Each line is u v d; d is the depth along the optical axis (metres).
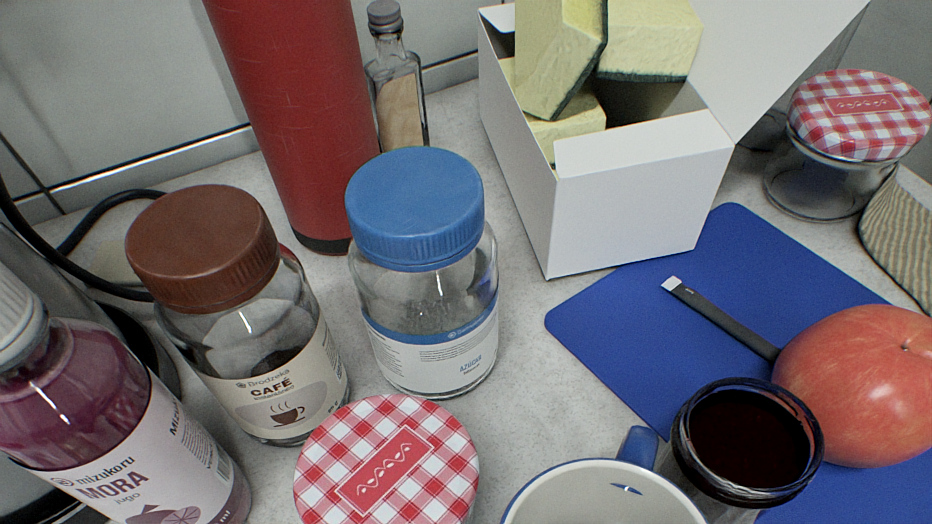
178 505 0.253
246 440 0.335
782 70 0.296
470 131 0.466
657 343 0.351
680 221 0.357
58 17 0.350
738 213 0.402
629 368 0.343
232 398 0.281
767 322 0.355
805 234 0.393
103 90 0.390
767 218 0.402
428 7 0.441
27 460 0.198
